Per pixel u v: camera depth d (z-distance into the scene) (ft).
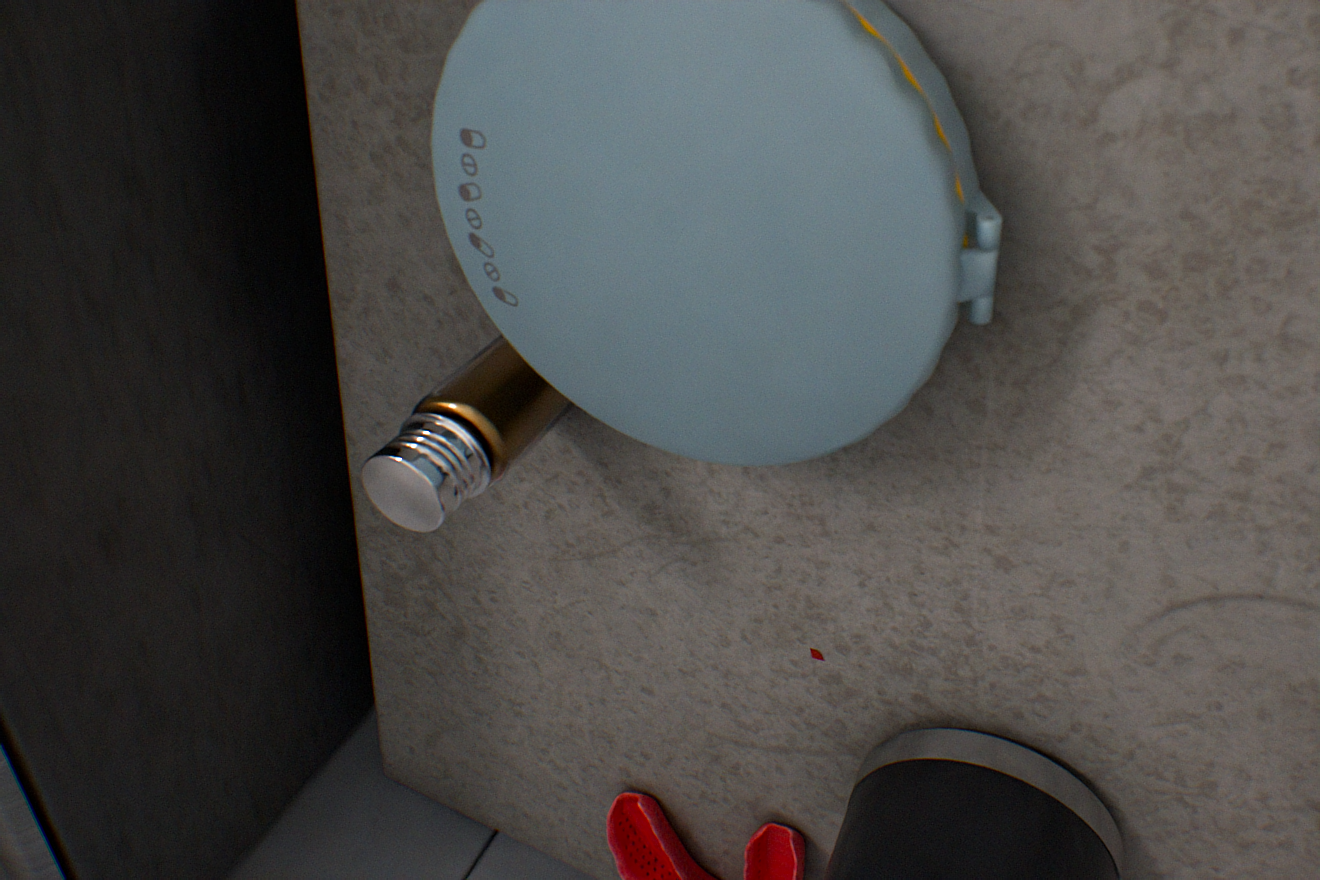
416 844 1.078
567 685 0.902
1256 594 0.608
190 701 0.861
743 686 0.818
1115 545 0.625
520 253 0.522
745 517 0.721
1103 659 0.675
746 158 0.449
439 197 0.544
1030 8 0.485
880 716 0.780
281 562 0.919
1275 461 0.561
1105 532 0.623
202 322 0.734
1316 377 0.529
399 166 0.667
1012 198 0.536
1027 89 0.505
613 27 0.448
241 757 0.960
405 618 0.936
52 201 0.593
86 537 0.698
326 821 1.080
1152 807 0.729
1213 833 0.721
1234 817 0.706
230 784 0.957
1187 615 0.633
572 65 0.460
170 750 0.858
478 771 1.032
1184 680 0.660
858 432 0.527
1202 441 0.570
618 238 0.486
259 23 0.694
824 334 0.486
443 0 0.593
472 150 0.509
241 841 1.007
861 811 0.722
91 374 0.658
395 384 0.777
